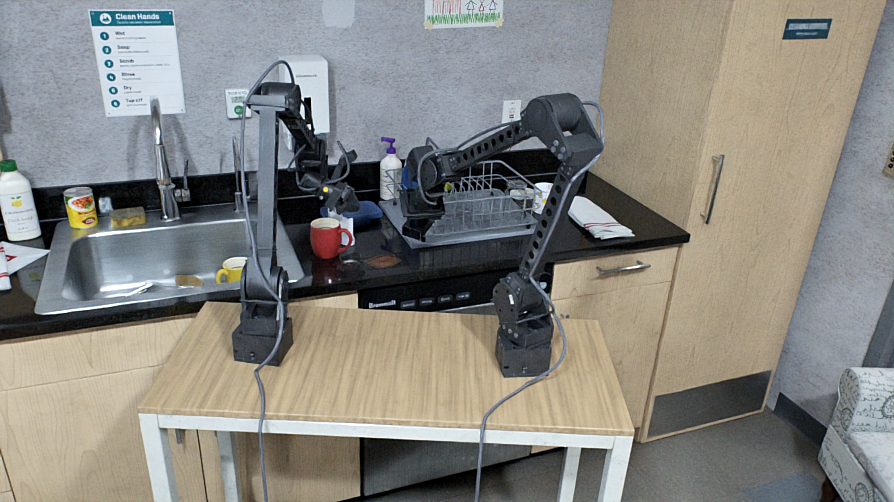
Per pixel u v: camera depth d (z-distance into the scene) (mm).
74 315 1647
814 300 2657
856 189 2435
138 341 1751
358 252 2015
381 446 2182
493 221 2254
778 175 2341
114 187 2142
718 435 2762
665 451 2664
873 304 2428
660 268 2308
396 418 1317
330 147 2360
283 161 2322
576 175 1222
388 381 1418
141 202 2190
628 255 2231
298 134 1710
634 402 2547
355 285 1872
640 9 2372
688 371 2602
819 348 2662
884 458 2101
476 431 1327
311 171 1913
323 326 1591
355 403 1351
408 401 1364
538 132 1235
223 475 1858
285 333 1467
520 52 2467
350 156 1883
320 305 1898
